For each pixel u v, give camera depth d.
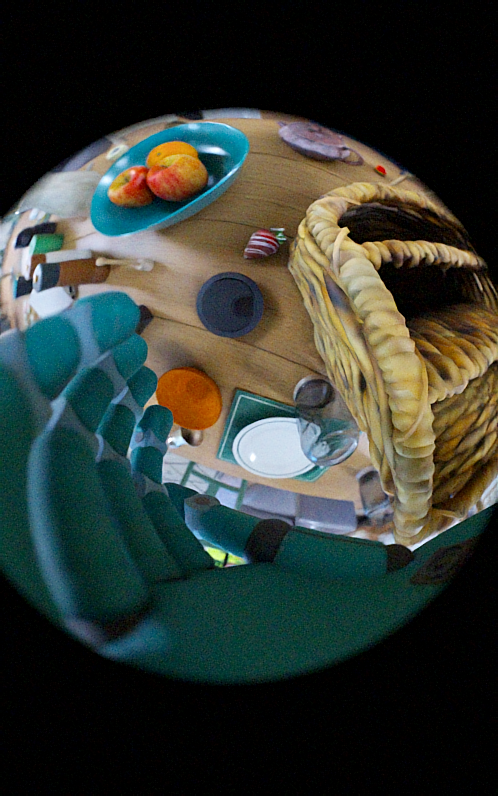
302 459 0.341
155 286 0.225
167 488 0.072
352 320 0.076
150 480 0.059
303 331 0.223
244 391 0.293
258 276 0.195
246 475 0.439
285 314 0.216
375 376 0.070
